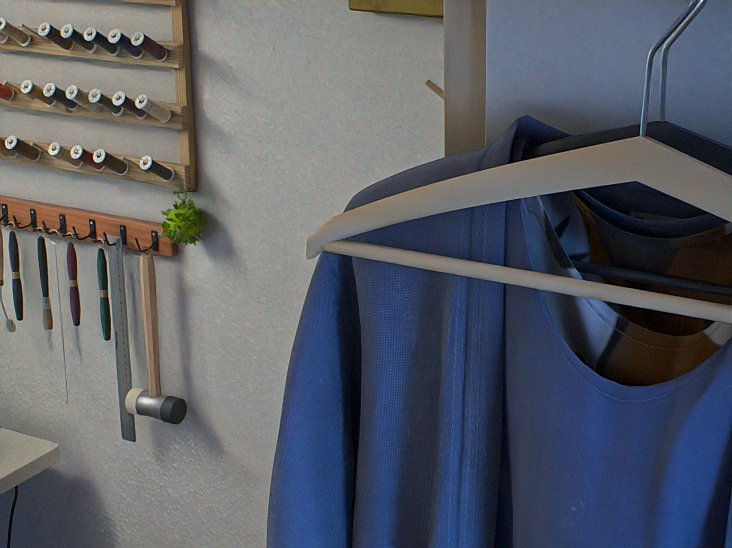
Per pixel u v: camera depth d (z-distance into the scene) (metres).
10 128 2.247
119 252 2.156
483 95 0.987
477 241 0.943
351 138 1.944
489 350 0.956
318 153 1.977
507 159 0.925
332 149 1.964
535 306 0.921
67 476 2.399
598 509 0.912
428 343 0.986
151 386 2.187
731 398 0.865
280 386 2.122
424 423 1.002
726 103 0.899
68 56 2.149
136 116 2.066
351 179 1.962
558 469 0.924
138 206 2.162
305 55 1.944
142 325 2.224
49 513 2.446
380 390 1.006
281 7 1.942
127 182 2.160
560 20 0.938
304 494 1.035
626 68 0.925
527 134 0.942
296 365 1.023
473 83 0.989
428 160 1.895
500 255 0.935
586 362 0.941
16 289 2.279
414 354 0.991
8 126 2.248
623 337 0.917
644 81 0.922
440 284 0.968
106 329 2.208
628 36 0.919
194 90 2.052
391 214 0.951
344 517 1.055
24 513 2.477
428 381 0.993
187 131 2.058
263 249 2.069
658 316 0.944
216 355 2.167
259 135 2.017
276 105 1.990
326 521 1.043
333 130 1.955
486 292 0.947
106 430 2.325
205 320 2.158
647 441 0.890
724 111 0.901
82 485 2.387
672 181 0.853
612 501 0.906
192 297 2.159
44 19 2.153
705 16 0.891
